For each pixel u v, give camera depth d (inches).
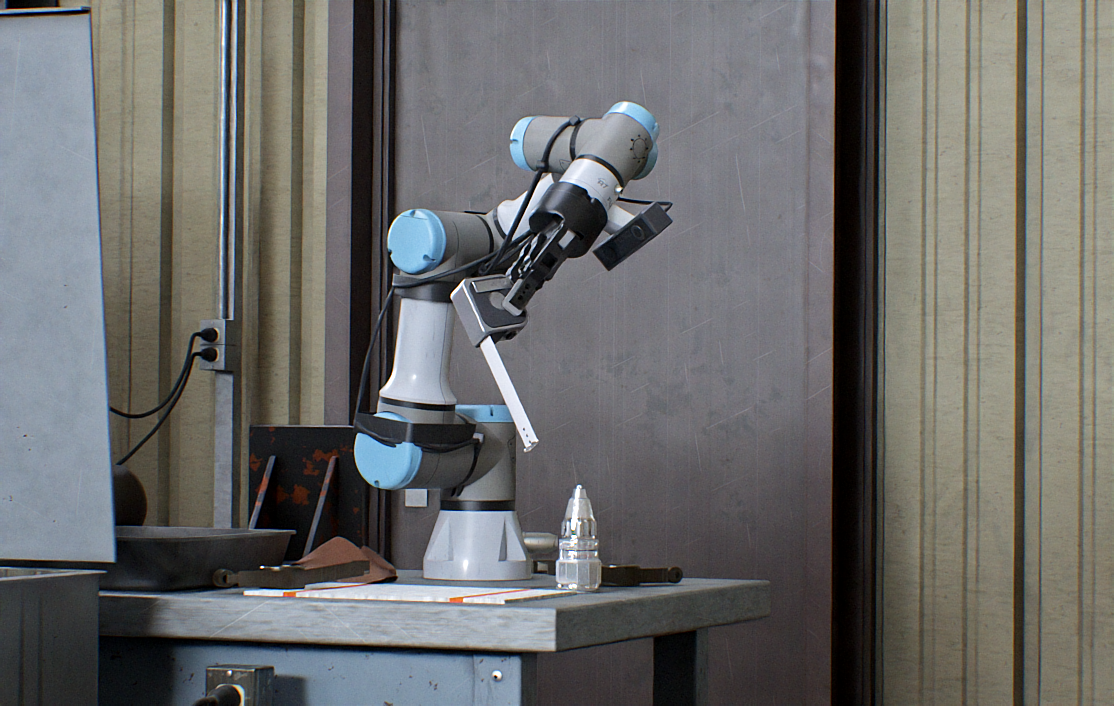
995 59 242.78
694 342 248.43
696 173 248.72
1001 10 242.70
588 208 138.48
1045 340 240.76
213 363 256.52
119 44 271.90
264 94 266.50
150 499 269.65
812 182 239.80
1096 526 238.93
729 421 247.17
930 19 245.01
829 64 239.53
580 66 252.65
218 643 137.65
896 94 245.68
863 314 245.96
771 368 245.98
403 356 148.24
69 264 132.28
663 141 249.83
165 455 270.04
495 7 255.58
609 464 250.87
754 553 246.13
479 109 255.89
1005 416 241.79
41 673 128.12
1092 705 238.82
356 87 255.27
